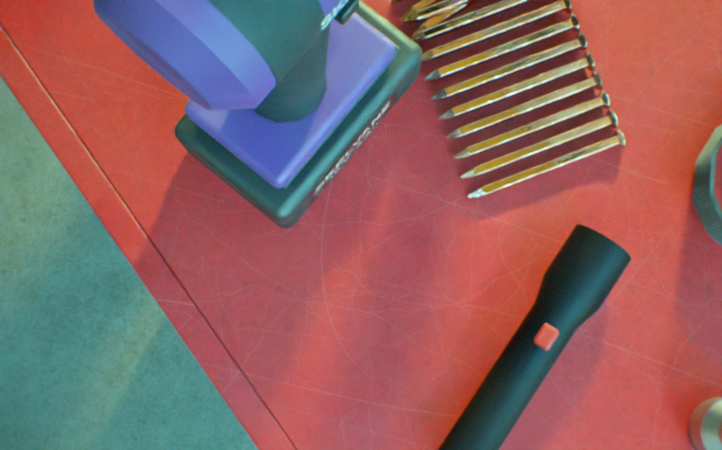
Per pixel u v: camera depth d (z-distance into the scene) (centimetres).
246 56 27.9
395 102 49.8
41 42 51.3
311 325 49.2
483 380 47.5
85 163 50.3
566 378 48.9
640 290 49.6
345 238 49.8
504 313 49.3
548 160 50.5
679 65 51.4
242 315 49.2
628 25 51.7
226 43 27.3
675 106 51.0
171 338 132.3
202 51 27.2
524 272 49.7
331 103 43.7
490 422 45.9
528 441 48.4
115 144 50.5
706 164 48.7
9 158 135.9
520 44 50.4
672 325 49.3
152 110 50.8
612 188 50.4
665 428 48.5
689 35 51.6
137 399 131.1
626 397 48.7
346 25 44.2
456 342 49.1
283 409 48.5
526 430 48.5
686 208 50.2
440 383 48.8
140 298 133.1
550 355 46.5
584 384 48.8
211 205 50.1
